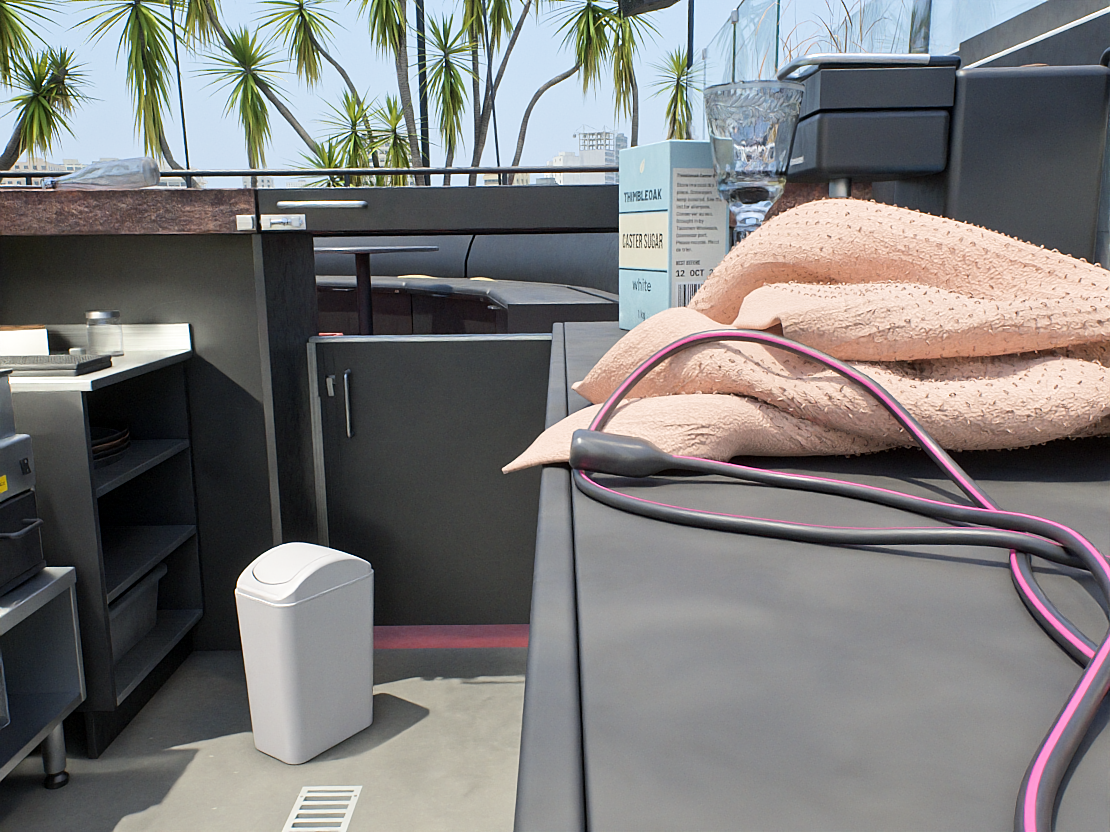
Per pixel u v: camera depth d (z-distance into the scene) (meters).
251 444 2.282
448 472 2.315
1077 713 0.173
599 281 4.564
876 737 0.177
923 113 0.799
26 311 2.227
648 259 0.869
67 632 1.786
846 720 0.183
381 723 2.012
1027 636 0.220
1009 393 0.348
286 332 2.091
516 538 2.345
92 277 2.212
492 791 1.762
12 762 1.584
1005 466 0.376
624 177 0.902
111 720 1.954
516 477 2.317
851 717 0.184
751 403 0.375
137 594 2.074
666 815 0.154
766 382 0.369
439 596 2.374
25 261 2.206
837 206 0.484
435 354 2.263
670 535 0.295
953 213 0.814
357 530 2.343
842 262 0.468
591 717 0.185
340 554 1.891
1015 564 0.253
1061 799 0.157
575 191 1.890
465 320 5.152
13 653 1.794
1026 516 0.274
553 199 1.893
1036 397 0.346
